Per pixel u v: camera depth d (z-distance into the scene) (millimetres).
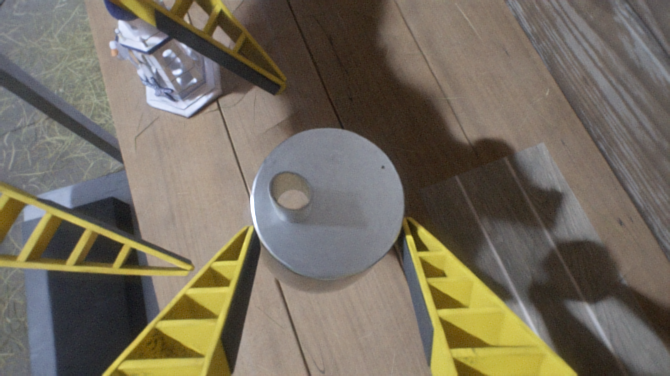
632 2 388
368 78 534
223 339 120
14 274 1361
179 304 136
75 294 1077
